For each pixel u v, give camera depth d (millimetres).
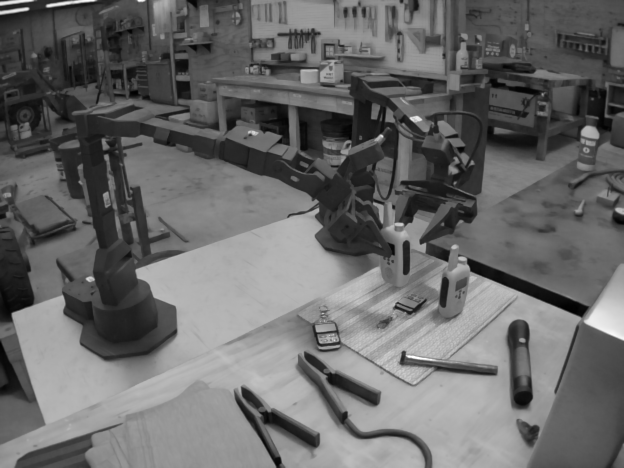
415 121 930
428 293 846
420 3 3070
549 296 847
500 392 606
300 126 4557
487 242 1040
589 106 6791
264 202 3781
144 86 9748
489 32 8273
